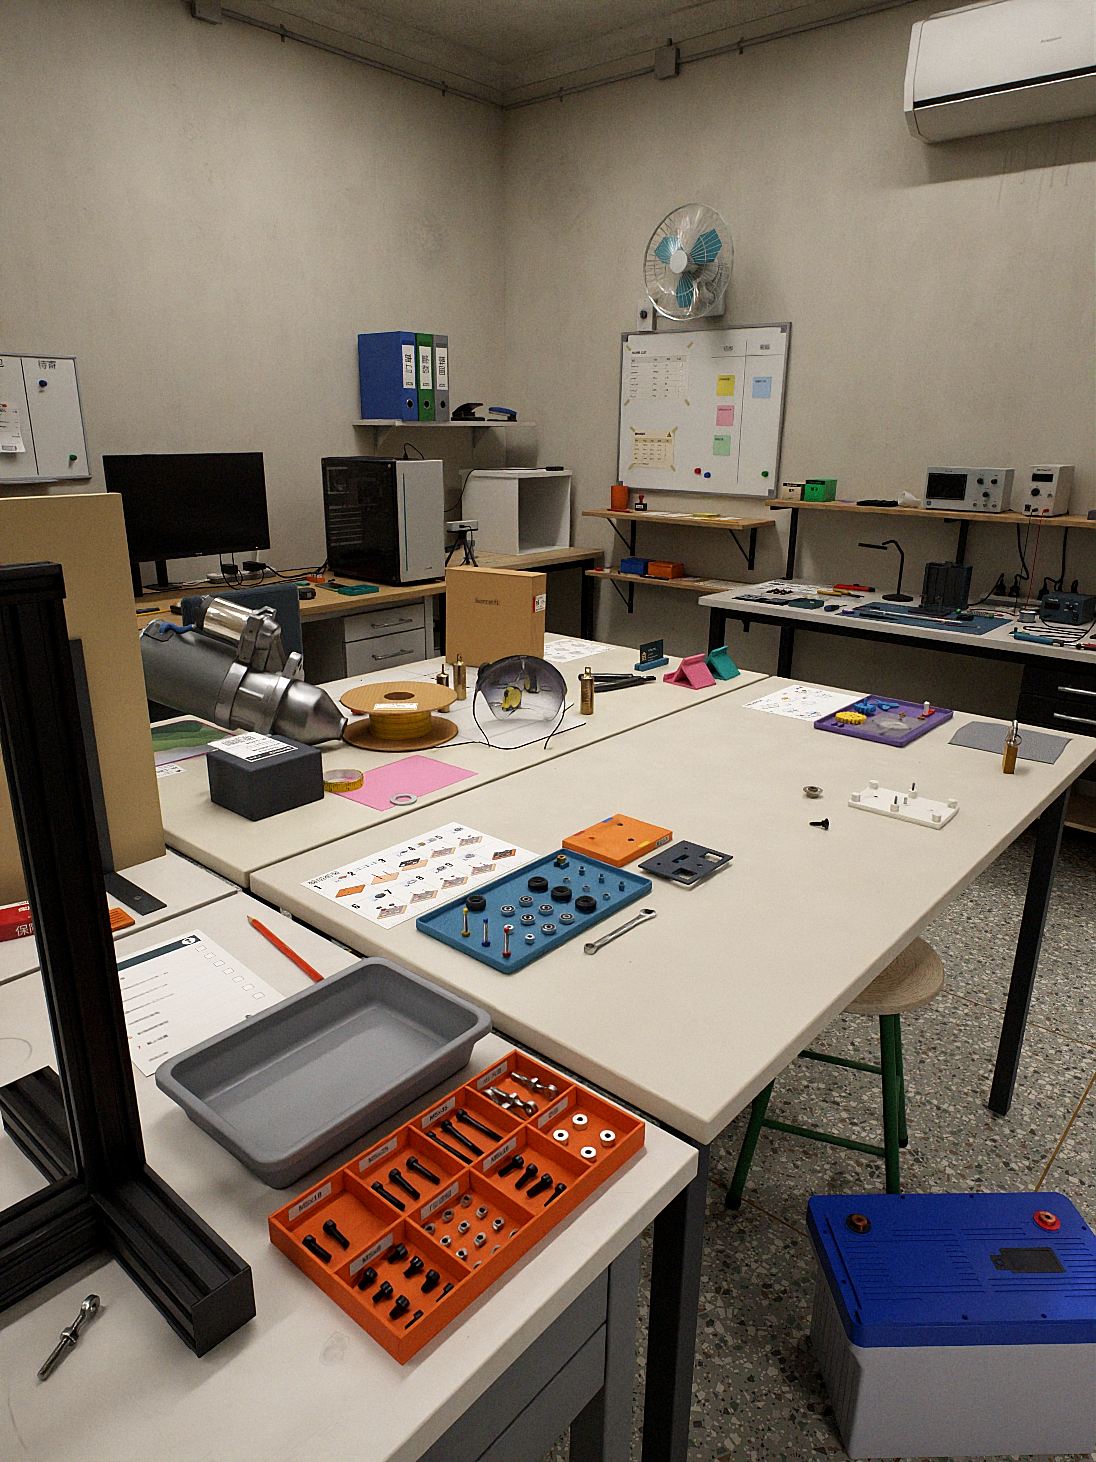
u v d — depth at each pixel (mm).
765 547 3740
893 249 3186
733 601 3185
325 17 3377
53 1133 713
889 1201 1373
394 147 3717
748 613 3188
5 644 536
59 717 573
